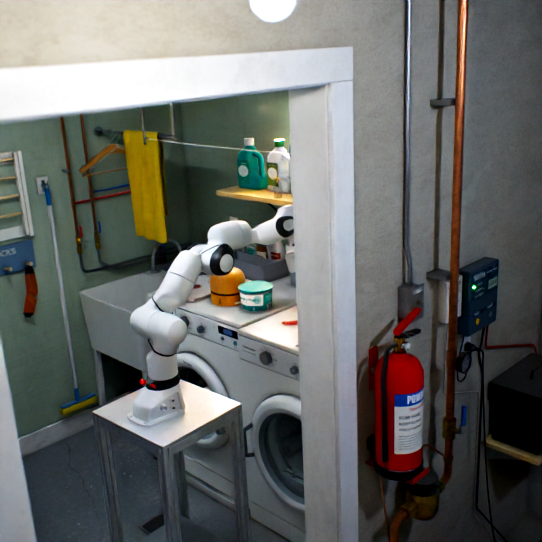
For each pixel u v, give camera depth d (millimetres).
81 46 1333
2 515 1381
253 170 3763
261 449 3132
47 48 1288
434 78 2159
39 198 3845
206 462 3616
